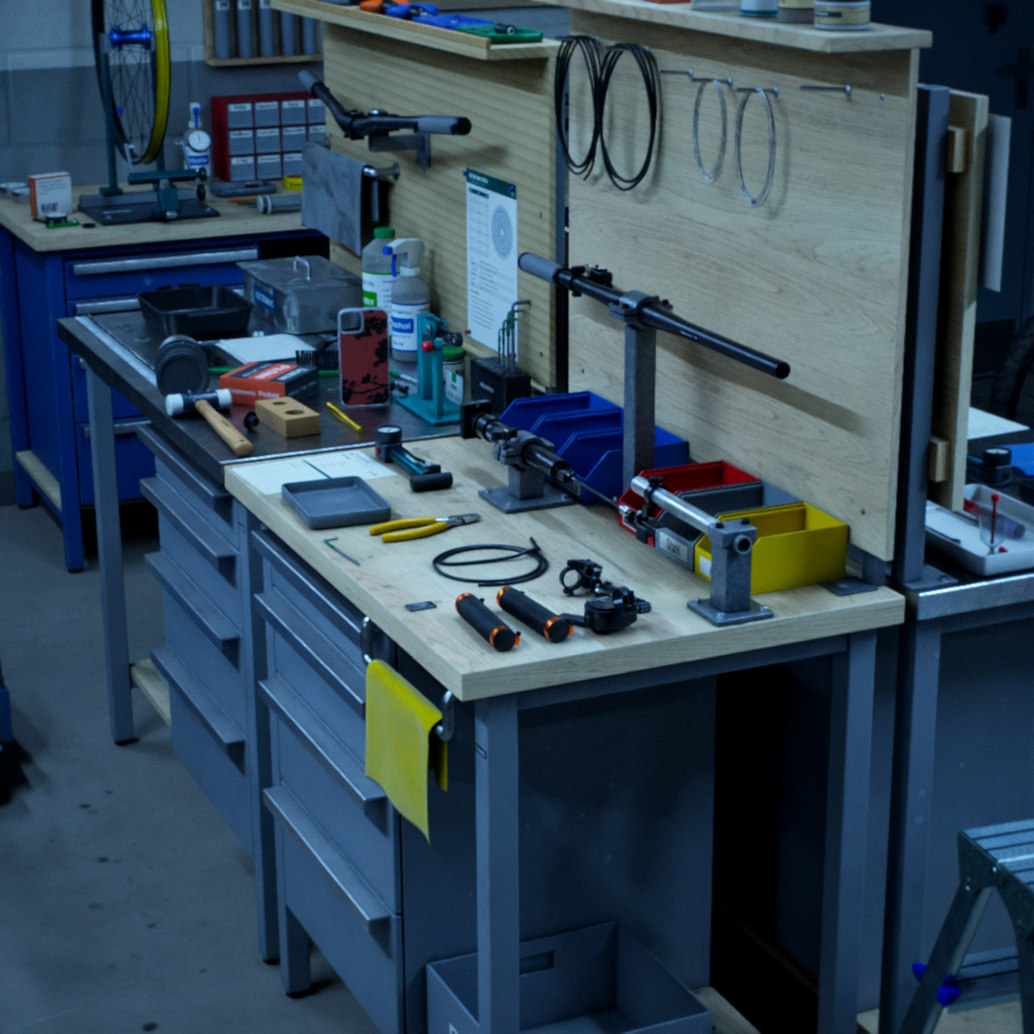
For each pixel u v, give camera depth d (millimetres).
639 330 3005
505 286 3673
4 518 6011
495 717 2592
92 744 4550
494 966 2693
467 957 3062
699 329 2859
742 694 3369
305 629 3166
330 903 3275
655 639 2621
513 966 2705
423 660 2631
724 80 2921
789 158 2816
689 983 3253
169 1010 3538
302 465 3324
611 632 2644
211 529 3610
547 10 6376
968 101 2617
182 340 3698
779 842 3324
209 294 4349
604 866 3127
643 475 3027
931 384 2724
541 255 3525
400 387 3760
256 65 6063
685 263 3111
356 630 2884
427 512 3100
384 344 3628
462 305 3859
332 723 3147
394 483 3234
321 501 3142
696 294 3093
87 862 4039
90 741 4565
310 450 3404
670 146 3105
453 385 3642
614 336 3351
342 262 4410
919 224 2657
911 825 2910
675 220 3121
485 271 3743
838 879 2887
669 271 3158
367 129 3782
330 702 3142
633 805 3117
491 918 2671
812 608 2720
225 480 3329
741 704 3376
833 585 2788
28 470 5889
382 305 4009
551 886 3098
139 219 5400
